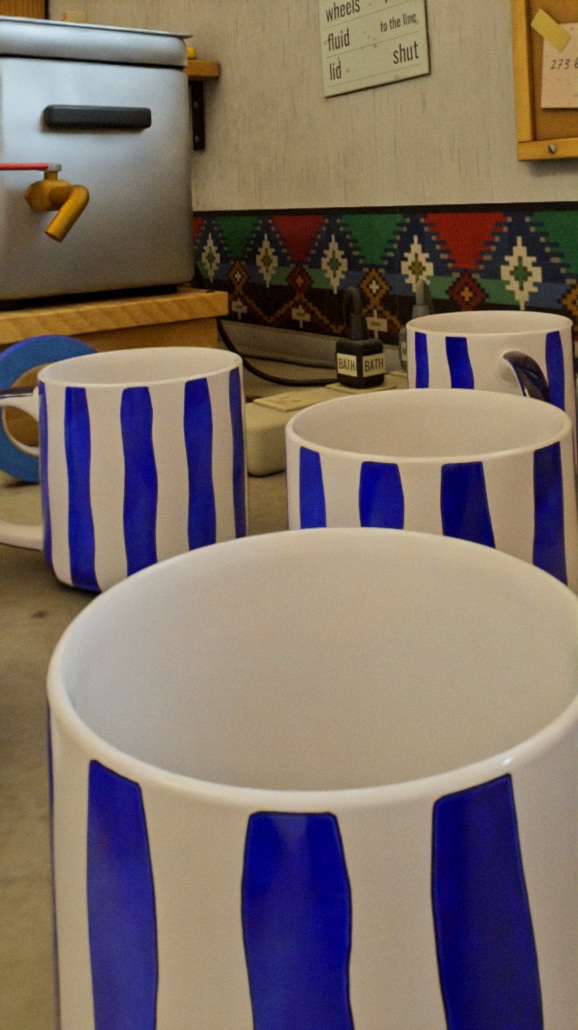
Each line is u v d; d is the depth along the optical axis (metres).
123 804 0.115
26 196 0.618
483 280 0.734
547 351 0.458
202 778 0.182
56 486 0.372
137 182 0.674
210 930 0.109
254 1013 0.107
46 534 0.380
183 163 0.699
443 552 0.186
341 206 0.874
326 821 0.107
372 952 0.106
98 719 0.158
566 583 0.259
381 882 0.107
